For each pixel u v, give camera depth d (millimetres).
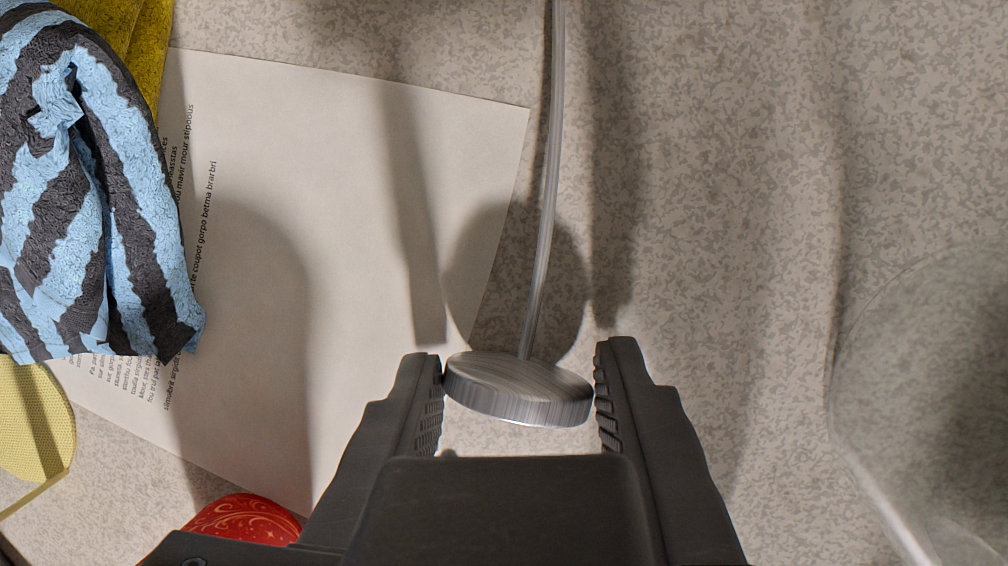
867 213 75
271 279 204
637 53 115
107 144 190
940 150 61
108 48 175
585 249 132
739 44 95
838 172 79
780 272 92
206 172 216
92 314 199
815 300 85
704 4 100
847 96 76
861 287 76
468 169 154
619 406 90
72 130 186
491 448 154
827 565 78
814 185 84
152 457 249
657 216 116
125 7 197
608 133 124
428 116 160
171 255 201
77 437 277
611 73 121
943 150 60
